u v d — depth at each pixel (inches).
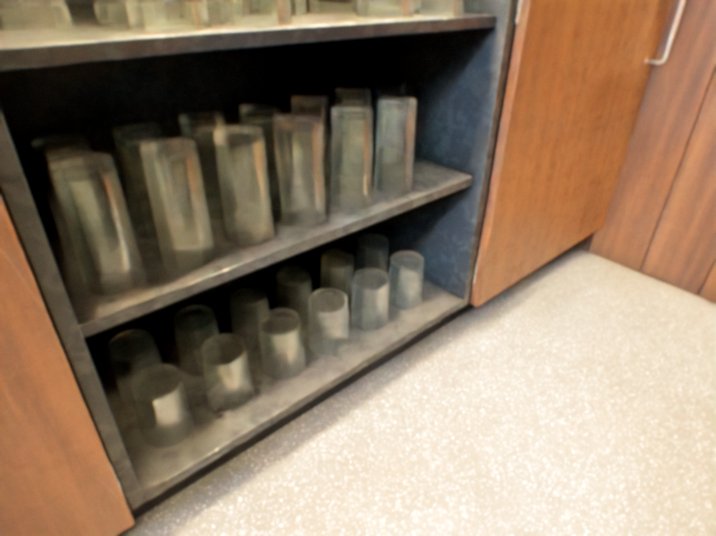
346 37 22.06
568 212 44.23
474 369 38.67
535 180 37.15
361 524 27.59
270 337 34.52
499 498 29.09
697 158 43.93
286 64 44.98
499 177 33.37
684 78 42.56
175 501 28.57
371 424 33.79
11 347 16.15
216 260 23.59
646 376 38.23
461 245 37.06
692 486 29.86
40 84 32.86
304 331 35.16
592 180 45.05
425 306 38.05
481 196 34.22
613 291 48.60
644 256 50.64
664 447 32.39
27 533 19.46
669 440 32.89
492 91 30.56
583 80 35.87
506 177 33.95
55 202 29.16
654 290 48.87
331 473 30.41
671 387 37.21
